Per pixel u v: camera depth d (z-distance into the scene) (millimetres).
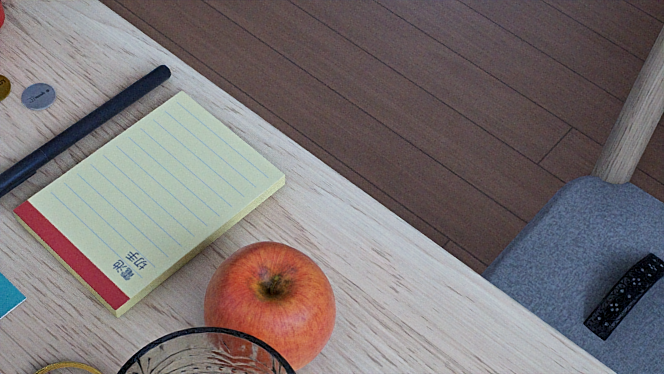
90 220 558
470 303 549
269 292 497
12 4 657
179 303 542
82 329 531
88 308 538
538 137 1504
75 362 515
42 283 545
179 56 1564
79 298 541
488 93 1548
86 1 661
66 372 517
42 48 637
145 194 569
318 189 586
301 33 1601
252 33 1596
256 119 613
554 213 898
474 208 1429
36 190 578
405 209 1424
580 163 1481
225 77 1544
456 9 1643
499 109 1531
